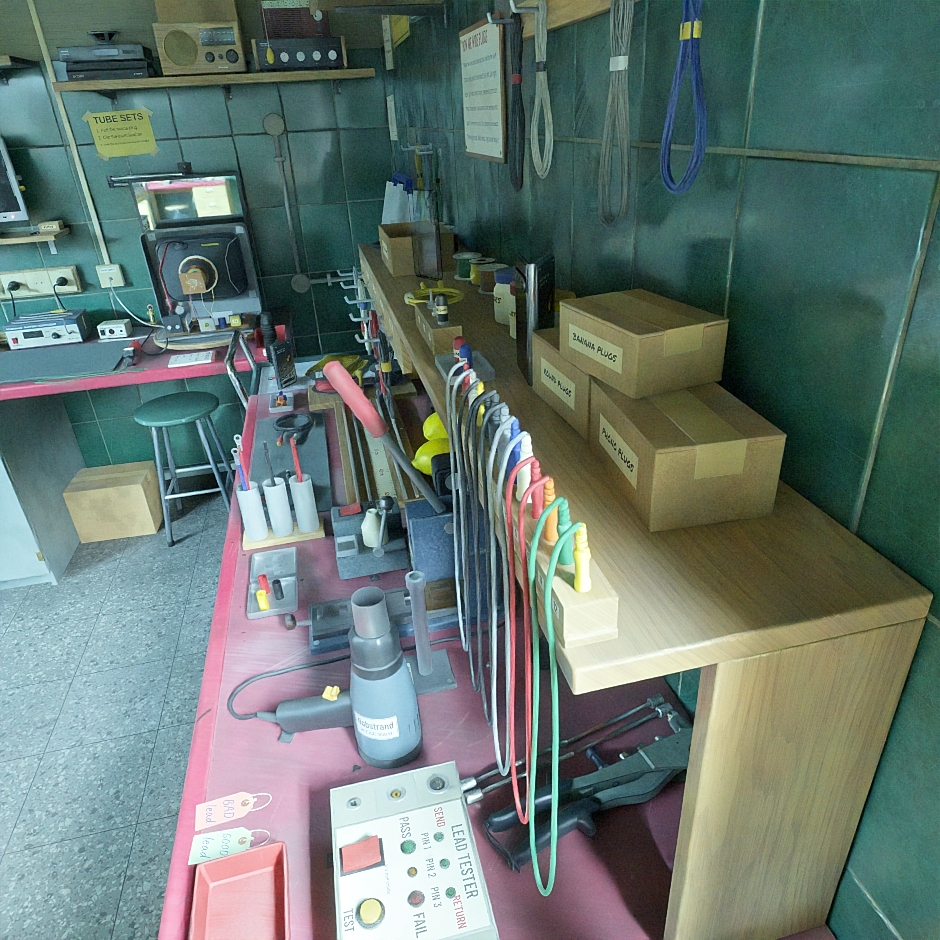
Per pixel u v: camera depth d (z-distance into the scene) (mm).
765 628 417
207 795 764
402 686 744
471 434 574
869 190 446
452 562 964
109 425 3002
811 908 593
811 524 514
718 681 427
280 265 2869
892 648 453
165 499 2708
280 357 2057
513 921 629
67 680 2131
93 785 1784
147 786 1773
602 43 787
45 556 2524
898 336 442
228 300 2695
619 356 570
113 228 2668
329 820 729
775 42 510
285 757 804
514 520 488
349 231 2872
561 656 415
